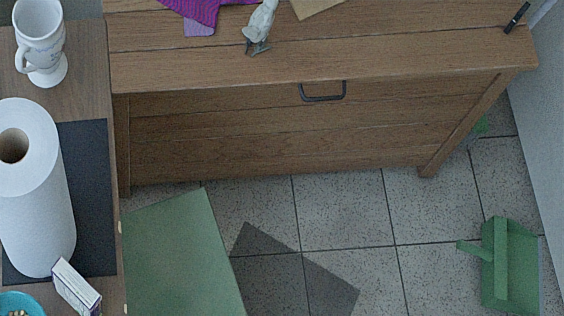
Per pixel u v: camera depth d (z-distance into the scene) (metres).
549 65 1.661
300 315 1.645
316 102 1.424
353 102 1.436
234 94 1.379
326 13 1.357
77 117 0.994
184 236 1.258
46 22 0.985
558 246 1.655
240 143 1.556
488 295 1.617
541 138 1.704
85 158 0.967
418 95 1.426
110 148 0.976
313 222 1.726
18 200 0.699
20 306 0.878
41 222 0.763
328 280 1.674
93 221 0.935
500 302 1.601
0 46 1.038
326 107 1.444
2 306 0.873
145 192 1.761
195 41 1.340
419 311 1.644
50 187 0.719
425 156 1.672
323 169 1.698
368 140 1.582
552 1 1.454
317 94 1.398
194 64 1.322
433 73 1.312
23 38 0.916
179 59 1.327
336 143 1.585
